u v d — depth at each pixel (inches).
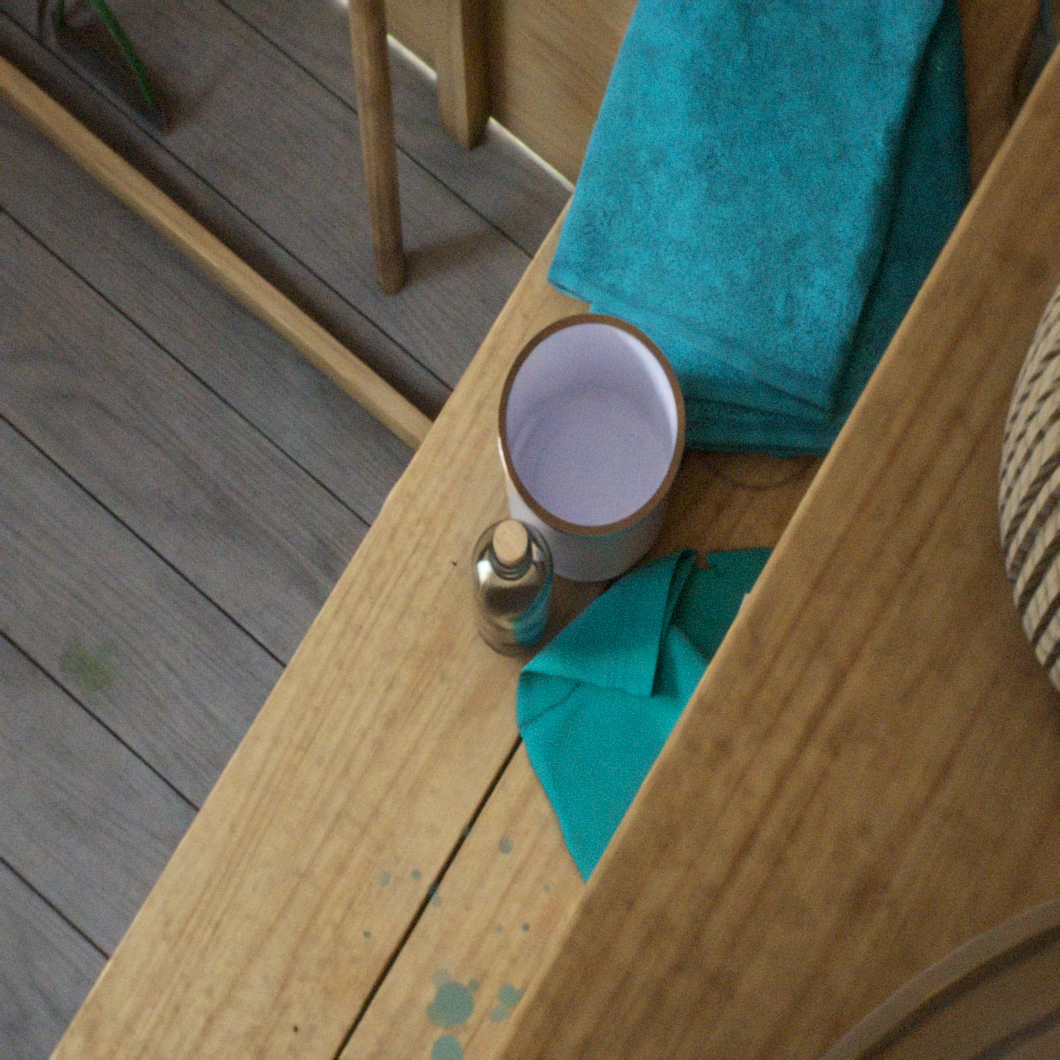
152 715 78.46
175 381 81.19
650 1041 14.50
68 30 82.54
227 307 81.81
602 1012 14.54
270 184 82.86
